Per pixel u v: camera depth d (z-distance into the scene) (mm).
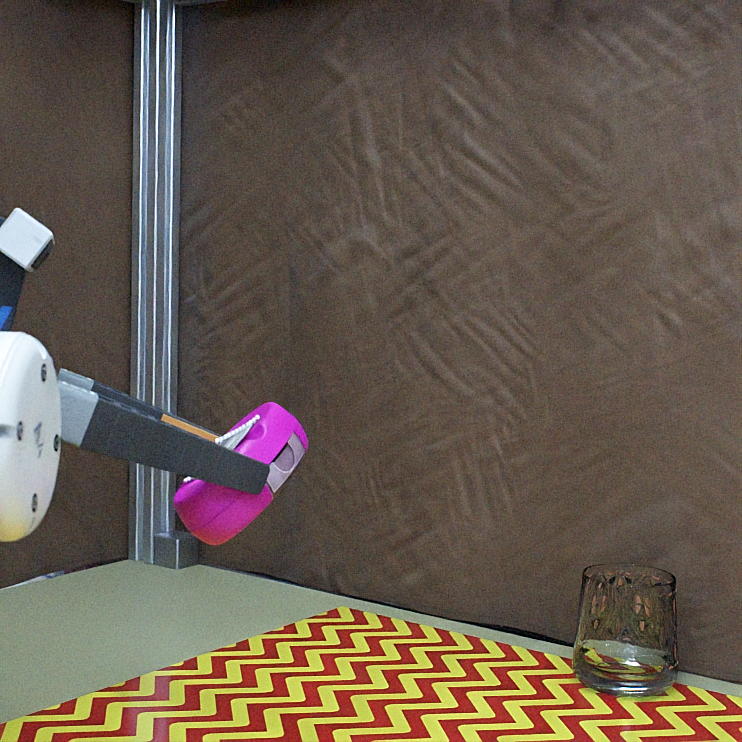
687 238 1090
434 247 1248
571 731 954
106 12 1398
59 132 1357
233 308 1413
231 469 703
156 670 1070
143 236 1431
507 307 1211
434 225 1247
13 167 1303
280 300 1378
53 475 619
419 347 1266
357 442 1319
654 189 1105
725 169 1067
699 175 1081
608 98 1131
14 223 679
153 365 1426
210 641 1160
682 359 1098
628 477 1132
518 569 1224
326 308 1330
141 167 1421
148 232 1418
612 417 1142
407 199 1268
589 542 1166
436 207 1244
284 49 1354
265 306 1392
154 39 1396
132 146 1443
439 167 1240
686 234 1090
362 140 1294
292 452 747
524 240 1197
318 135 1326
